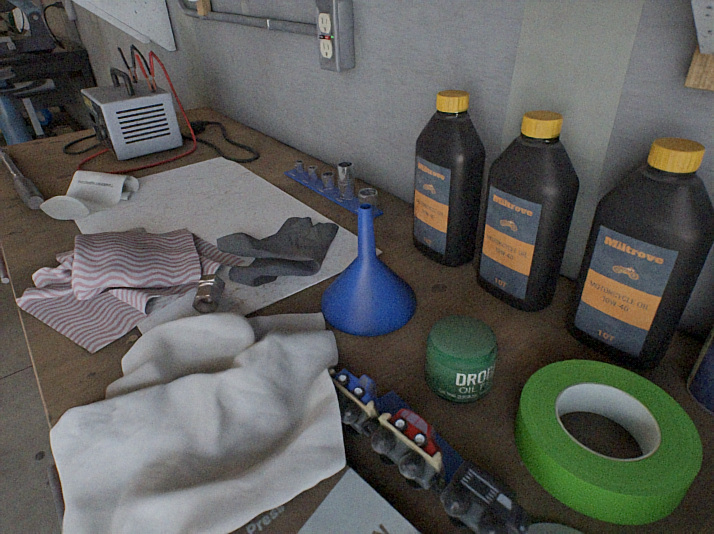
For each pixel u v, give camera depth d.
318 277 0.650
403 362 0.513
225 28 1.178
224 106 1.361
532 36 0.557
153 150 1.090
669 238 0.412
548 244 0.520
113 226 0.799
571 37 0.522
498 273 0.579
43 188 0.956
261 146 1.127
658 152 0.404
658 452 0.369
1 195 0.934
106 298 0.627
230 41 1.182
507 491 0.341
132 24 1.389
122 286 0.609
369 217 0.525
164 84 1.727
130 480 0.403
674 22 0.443
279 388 0.468
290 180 0.947
